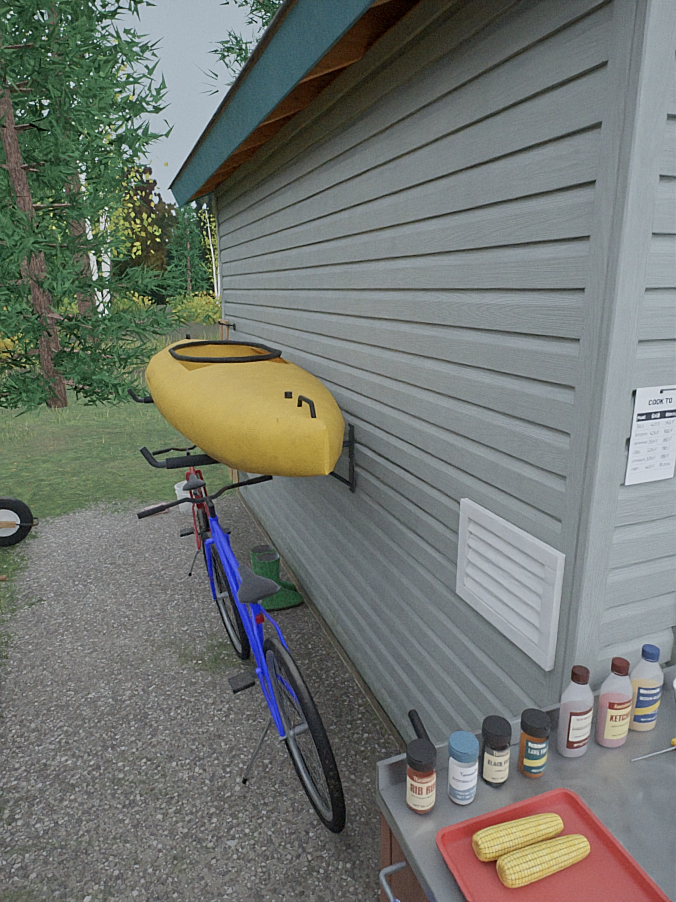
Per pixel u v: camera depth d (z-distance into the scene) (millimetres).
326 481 2894
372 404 2250
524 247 1356
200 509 3642
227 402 1905
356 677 2803
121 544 4333
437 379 1765
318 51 1659
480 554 1620
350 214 2245
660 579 1380
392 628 2294
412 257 1851
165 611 3428
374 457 2283
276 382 2050
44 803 2157
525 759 1139
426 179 1699
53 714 2608
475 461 1622
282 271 3210
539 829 995
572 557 1290
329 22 1538
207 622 3312
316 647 3073
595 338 1160
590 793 1110
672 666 1381
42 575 3875
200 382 2174
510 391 1444
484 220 1466
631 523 1294
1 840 2014
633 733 1257
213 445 1919
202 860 1936
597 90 1101
